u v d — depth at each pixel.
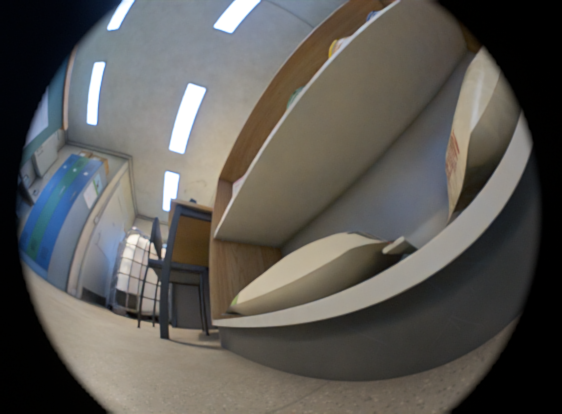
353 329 0.094
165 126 1.739
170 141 1.969
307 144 0.348
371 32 0.114
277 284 0.240
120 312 0.745
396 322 0.068
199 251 1.221
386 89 0.232
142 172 2.178
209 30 0.803
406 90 0.223
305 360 0.116
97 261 1.064
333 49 0.261
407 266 0.065
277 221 0.578
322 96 0.254
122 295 0.898
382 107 0.274
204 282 1.439
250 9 0.639
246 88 1.681
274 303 0.241
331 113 0.288
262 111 0.589
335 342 0.101
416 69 0.160
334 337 0.104
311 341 0.122
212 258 0.529
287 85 0.507
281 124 0.297
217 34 0.895
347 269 0.153
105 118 1.029
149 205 2.849
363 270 0.150
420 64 0.142
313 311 0.114
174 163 2.310
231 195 0.806
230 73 1.442
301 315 0.123
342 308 0.093
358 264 0.146
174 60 0.993
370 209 0.421
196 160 2.412
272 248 0.739
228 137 2.249
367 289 0.083
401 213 0.332
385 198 0.383
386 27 0.089
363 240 0.142
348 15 0.200
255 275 0.590
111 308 1.041
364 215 0.435
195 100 1.580
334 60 0.187
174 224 0.683
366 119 0.304
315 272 0.181
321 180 0.454
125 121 1.317
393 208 0.356
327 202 0.548
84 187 0.744
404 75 0.188
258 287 0.293
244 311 0.321
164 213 3.184
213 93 1.615
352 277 0.155
